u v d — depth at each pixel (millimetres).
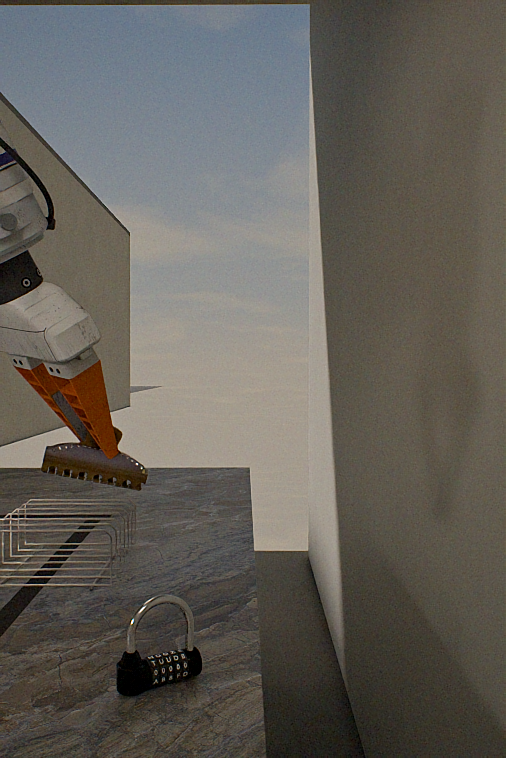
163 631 692
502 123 767
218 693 561
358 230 1832
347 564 2042
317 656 2331
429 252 1087
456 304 941
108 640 669
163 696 556
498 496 778
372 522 1610
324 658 2315
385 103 1454
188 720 518
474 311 864
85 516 1225
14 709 534
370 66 1644
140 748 480
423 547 1123
